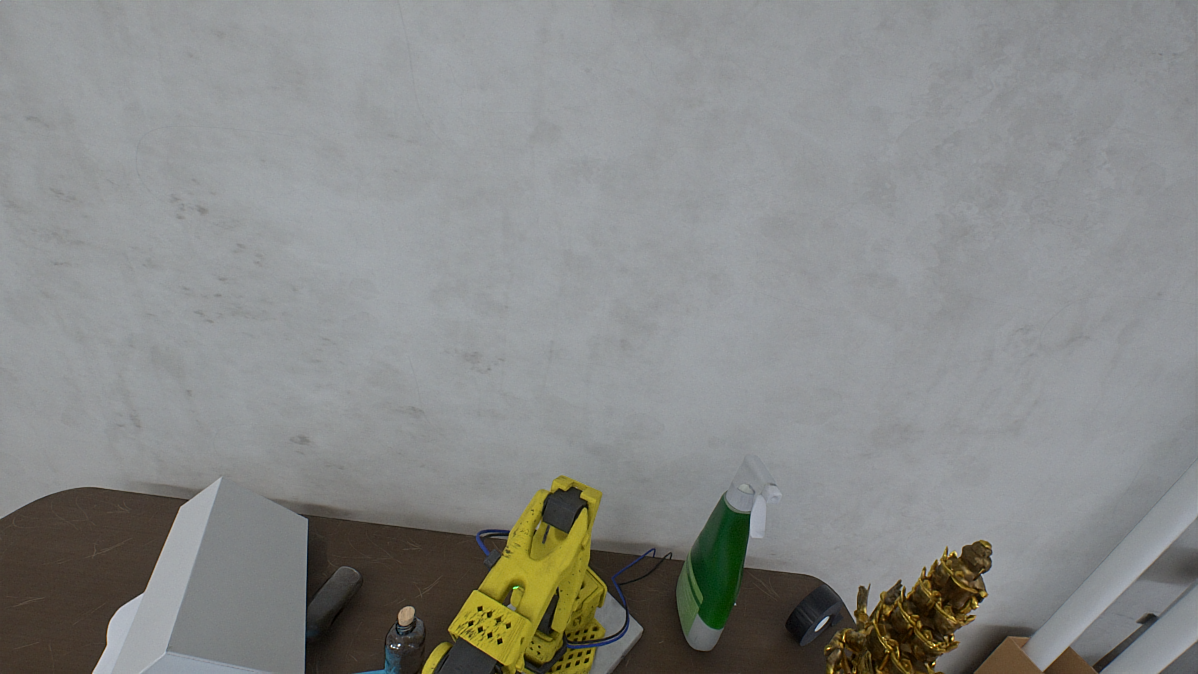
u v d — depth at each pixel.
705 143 0.430
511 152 0.433
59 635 0.397
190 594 0.333
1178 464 0.609
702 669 0.476
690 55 0.398
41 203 0.452
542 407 0.564
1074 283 0.493
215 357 0.531
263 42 0.392
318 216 0.459
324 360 0.534
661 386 0.550
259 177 0.442
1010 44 0.394
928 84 0.408
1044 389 0.554
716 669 0.478
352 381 0.546
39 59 0.396
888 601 0.356
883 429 0.580
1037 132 0.425
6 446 0.591
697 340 0.523
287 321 0.511
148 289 0.493
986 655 0.806
